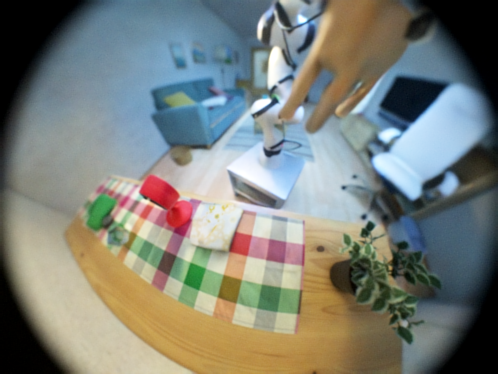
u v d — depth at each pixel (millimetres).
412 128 404
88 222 223
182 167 1232
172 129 1147
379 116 1149
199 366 101
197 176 1130
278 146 546
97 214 252
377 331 110
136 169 1034
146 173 1180
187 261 237
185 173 1166
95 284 156
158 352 104
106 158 671
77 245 207
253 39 2391
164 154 1410
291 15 135
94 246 221
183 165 1239
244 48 2680
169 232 279
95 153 561
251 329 156
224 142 1536
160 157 1351
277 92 375
